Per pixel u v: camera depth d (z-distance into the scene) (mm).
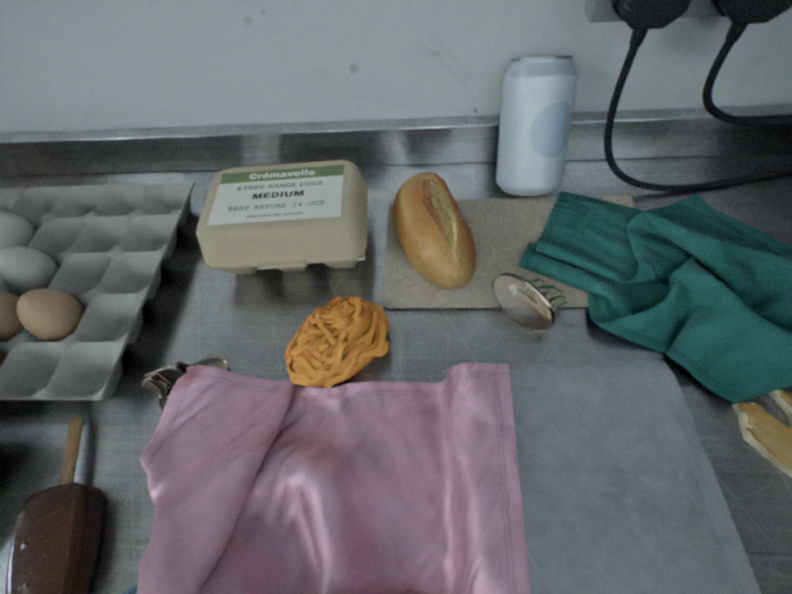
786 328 351
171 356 385
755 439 303
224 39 419
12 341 371
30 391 370
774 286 360
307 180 398
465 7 385
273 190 394
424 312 391
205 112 487
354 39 413
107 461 337
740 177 446
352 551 273
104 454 340
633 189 457
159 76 454
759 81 426
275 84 455
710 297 338
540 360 356
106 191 476
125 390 370
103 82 463
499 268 407
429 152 490
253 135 483
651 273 370
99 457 339
